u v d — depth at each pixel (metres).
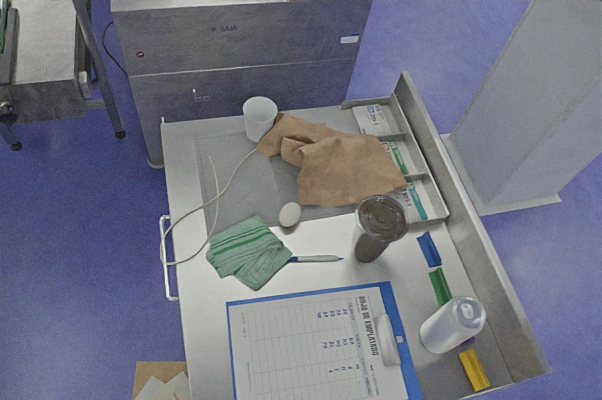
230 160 1.043
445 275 0.959
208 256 0.906
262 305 0.874
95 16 2.529
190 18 1.342
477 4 3.032
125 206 1.945
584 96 1.521
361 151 1.011
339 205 1.009
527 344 0.807
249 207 0.985
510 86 1.857
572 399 1.749
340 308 0.890
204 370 0.805
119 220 1.908
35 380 1.558
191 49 1.437
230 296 0.880
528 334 0.807
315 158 0.977
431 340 0.835
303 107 1.803
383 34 2.744
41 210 1.887
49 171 1.987
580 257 2.091
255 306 0.871
